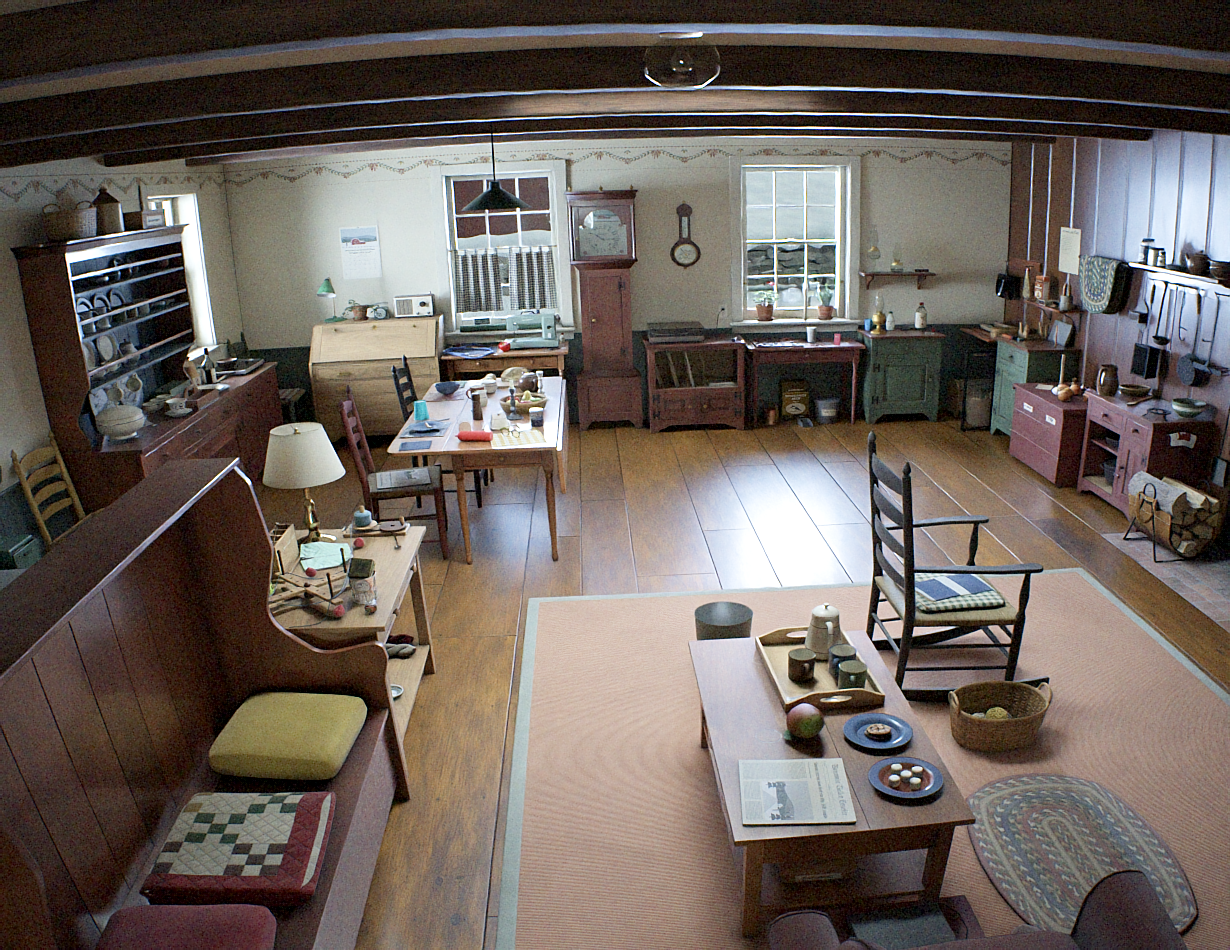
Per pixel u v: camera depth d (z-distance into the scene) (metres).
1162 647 3.871
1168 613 4.188
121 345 4.978
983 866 2.636
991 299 7.654
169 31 1.518
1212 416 4.951
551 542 5.024
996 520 5.449
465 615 4.457
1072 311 6.330
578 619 4.384
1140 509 4.893
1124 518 5.401
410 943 2.424
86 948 1.809
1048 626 4.131
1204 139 4.695
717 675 3.033
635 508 5.828
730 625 3.727
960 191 7.300
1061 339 6.649
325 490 6.317
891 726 2.686
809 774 2.482
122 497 2.302
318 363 7.060
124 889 2.034
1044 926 2.365
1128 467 5.250
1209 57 1.722
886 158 7.177
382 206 7.117
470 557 5.030
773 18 1.581
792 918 1.756
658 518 5.649
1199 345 5.019
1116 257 5.830
